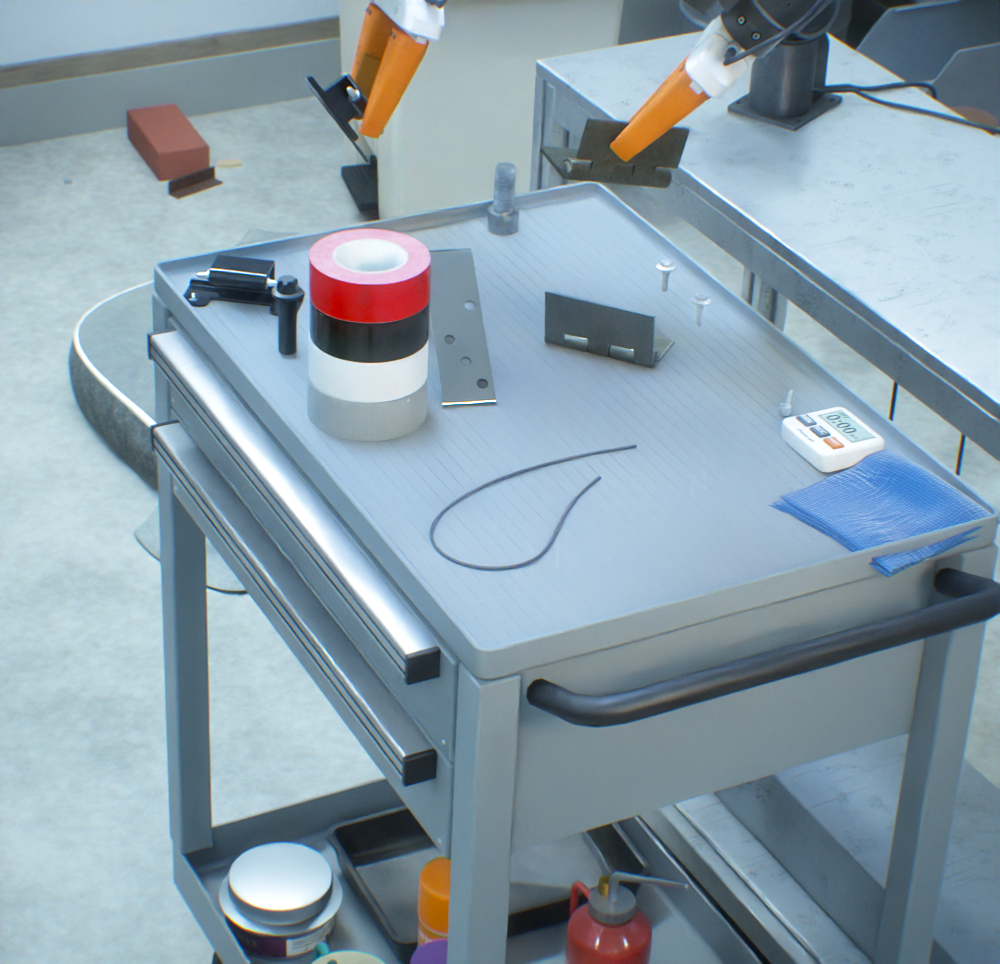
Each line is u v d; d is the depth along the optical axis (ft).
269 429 7.030
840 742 6.935
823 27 8.394
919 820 7.112
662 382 7.246
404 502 6.656
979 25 14.539
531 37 13.393
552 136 8.964
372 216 14.458
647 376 7.273
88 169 14.828
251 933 8.483
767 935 8.851
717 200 8.078
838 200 8.066
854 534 6.570
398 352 6.793
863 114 8.646
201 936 9.364
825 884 8.833
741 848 9.151
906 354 7.365
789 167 8.261
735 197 8.054
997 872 8.586
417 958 7.618
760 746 6.793
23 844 9.758
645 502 6.702
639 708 5.954
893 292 7.548
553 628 6.202
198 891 8.602
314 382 6.907
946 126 8.590
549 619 6.232
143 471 11.923
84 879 9.602
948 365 7.189
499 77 13.472
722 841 9.179
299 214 14.442
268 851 8.667
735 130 8.491
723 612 6.336
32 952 9.256
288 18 15.549
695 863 9.207
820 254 7.740
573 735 6.446
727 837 9.199
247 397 7.121
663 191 8.373
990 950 8.257
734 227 8.036
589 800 6.589
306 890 8.507
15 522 11.646
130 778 10.121
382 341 6.756
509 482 6.759
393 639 6.276
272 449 7.000
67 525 11.643
